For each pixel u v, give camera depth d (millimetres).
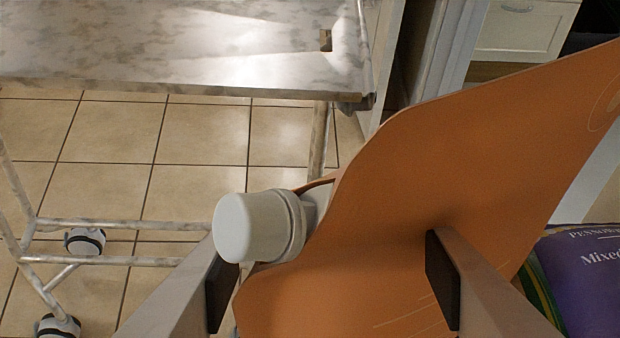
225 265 134
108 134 2090
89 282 1660
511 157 142
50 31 983
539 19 2208
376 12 1920
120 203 1872
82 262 1398
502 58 2330
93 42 969
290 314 174
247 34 1021
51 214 1819
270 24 1049
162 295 110
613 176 852
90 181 1927
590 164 2173
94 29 996
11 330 1533
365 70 966
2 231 1302
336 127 2212
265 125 2189
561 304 605
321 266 152
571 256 615
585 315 574
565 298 602
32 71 904
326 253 136
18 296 1607
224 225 121
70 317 1450
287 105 2282
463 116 123
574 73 129
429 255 145
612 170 2160
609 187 862
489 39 2266
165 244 1773
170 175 1973
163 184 1943
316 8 1100
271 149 2100
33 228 1454
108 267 1700
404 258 155
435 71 1923
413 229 146
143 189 1921
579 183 2098
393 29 1793
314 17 1077
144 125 2138
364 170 123
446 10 1757
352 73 964
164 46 977
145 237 1786
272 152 2089
